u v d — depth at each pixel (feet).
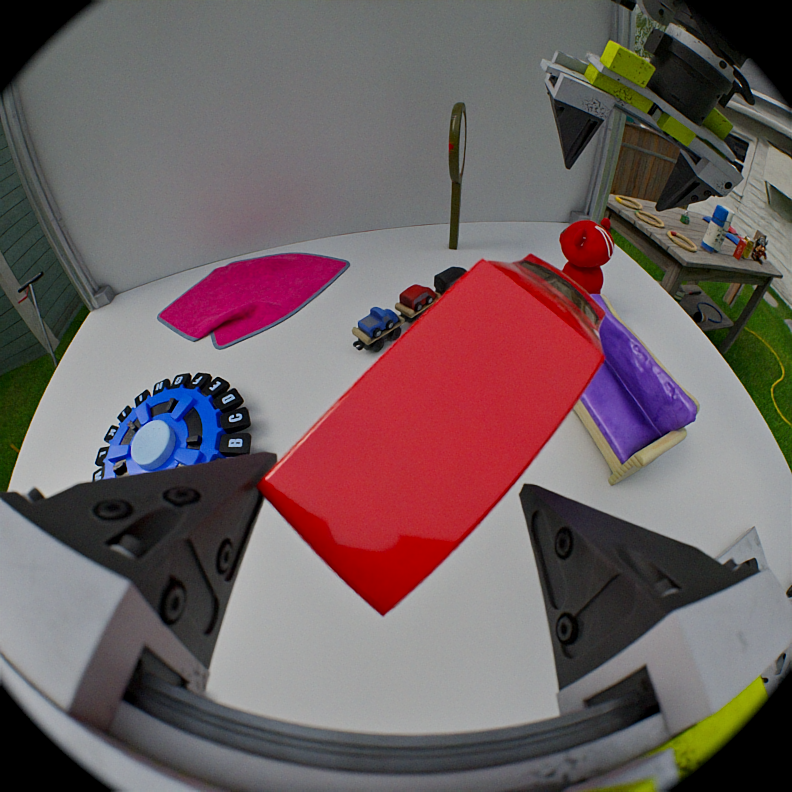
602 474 0.997
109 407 1.312
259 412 1.251
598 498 0.945
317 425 0.255
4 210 3.696
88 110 0.945
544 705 0.563
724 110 5.654
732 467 0.908
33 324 5.612
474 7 0.990
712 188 0.506
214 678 0.638
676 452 1.004
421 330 0.268
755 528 0.676
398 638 0.744
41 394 5.356
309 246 2.101
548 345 0.256
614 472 0.934
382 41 1.174
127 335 1.677
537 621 0.733
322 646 0.731
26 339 5.873
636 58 0.301
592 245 1.166
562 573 0.209
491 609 0.775
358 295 1.688
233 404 1.180
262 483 0.246
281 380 1.349
